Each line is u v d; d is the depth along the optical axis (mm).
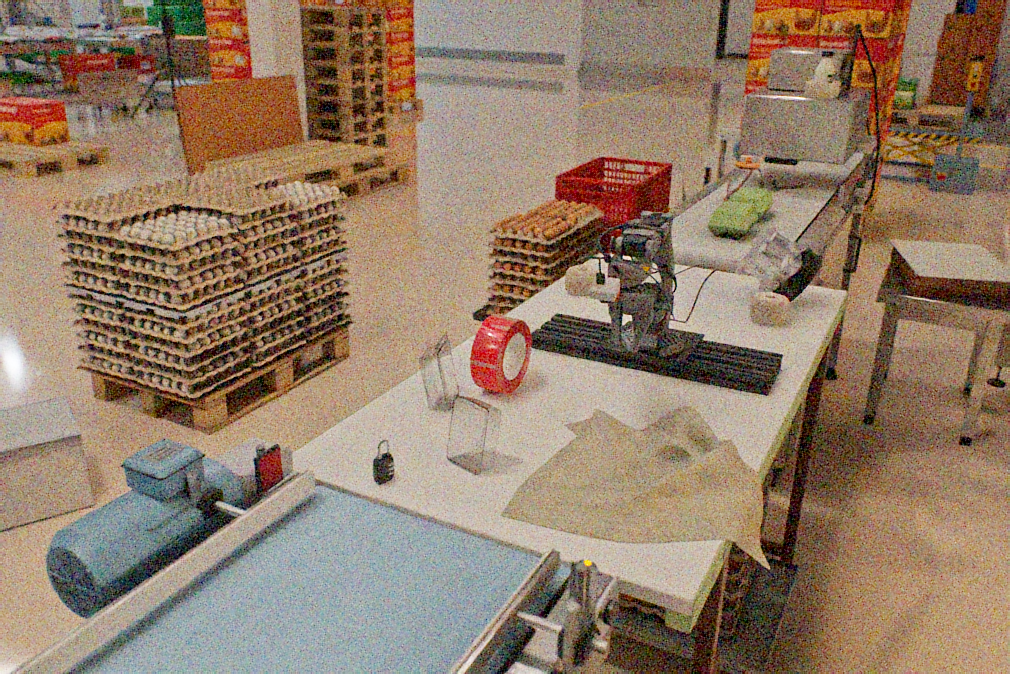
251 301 3083
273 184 3565
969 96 6764
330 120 7702
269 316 3189
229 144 6439
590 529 1062
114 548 912
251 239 3017
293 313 3347
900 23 5366
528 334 1434
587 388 1441
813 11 5046
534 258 3536
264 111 6722
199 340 2932
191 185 3245
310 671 809
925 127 7297
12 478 2442
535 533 1055
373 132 7657
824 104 2602
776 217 2441
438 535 1014
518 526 1068
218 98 6305
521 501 1118
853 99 2609
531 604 877
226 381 3086
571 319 1657
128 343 3043
